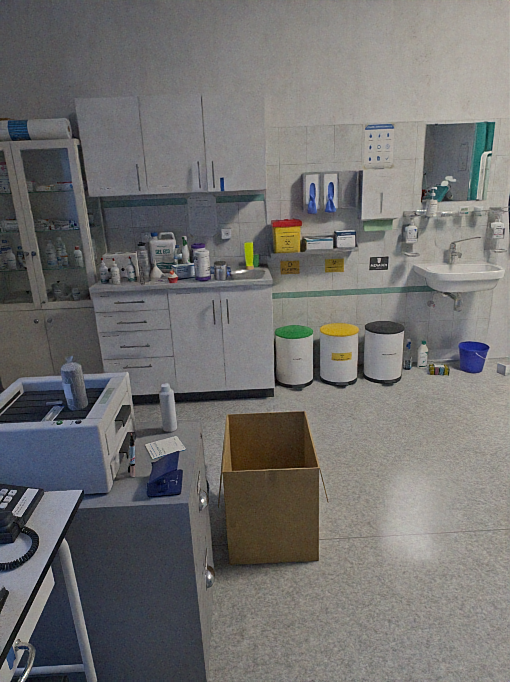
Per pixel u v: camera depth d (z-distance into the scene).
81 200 3.091
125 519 1.289
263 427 2.323
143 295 3.155
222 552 2.068
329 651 1.619
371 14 3.168
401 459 2.679
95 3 3.100
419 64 3.274
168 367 3.328
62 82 3.243
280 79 3.278
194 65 3.234
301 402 3.402
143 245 3.146
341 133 3.396
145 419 3.255
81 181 3.079
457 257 3.716
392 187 3.407
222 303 3.189
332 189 3.454
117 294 3.147
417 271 3.619
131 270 3.201
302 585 1.884
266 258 3.656
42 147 2.981
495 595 1.803
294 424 2.320
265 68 3.253
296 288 3.757
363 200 3.430
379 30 3.200
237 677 1.547
